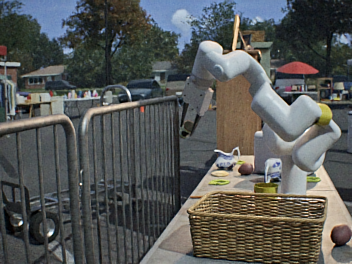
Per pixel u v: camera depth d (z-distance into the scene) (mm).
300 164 1346
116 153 7925
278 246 1096
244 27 42744
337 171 5894
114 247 3307
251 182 2063
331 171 5910
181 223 1477
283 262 1101
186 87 1510
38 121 1407
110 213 4214
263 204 1327
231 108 2970
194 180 5616
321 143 1324
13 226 3574
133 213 4210
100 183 4315
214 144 8842
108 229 2067
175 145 3680
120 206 4460
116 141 9594
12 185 3375
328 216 1492
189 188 5192
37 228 3278
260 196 1417
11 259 3019
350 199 4453
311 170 1369
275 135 1526
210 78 1428
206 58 1369
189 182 5508
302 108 1268
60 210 1577
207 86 1446
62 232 1585
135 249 3266
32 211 3345
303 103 1271
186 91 1515
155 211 4270
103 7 45482
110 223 3902
